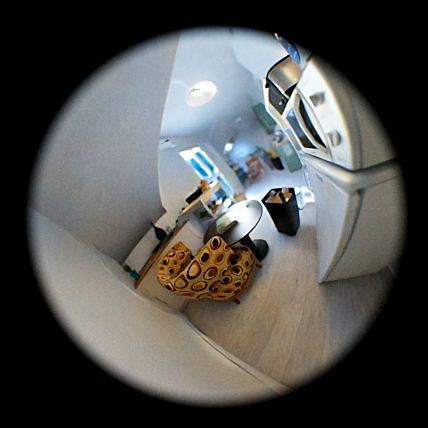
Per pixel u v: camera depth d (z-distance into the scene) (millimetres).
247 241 1070
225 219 1041
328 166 137
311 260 538
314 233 692
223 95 923
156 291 792
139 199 955
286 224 898
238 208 1153
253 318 470
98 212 399
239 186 3453
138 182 807
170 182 1711
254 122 3416
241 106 1606
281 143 1665
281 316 340
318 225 472
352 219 77
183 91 516
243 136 4435
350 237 97
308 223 846
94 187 286
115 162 389
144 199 1047
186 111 1114
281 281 639
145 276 761
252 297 693
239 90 797
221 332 444
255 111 1429
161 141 1448
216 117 1966
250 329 374
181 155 2063
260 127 3510
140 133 427
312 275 428
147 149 642
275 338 195
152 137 582
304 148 287
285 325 248
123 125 232
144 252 1140
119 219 725
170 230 1348
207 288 503
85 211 250
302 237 808
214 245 609
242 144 4865
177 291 453
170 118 1080
